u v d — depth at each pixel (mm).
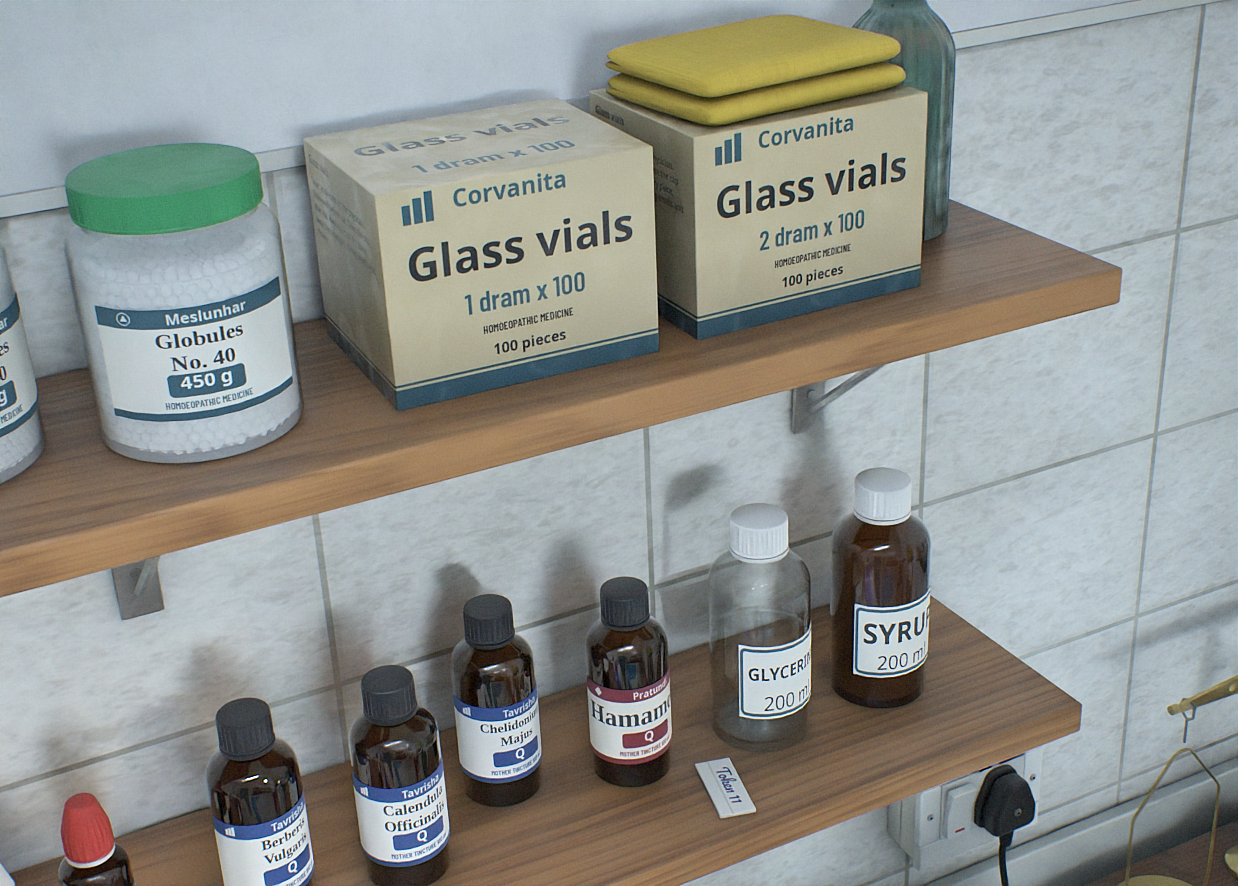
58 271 785
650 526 1004
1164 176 1093
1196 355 1171
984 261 883
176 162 702
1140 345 1141
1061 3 1001
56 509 673
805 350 789
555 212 740
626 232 760
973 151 1012
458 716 902
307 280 844
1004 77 1002
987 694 993
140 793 909
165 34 768
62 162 768
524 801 921
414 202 710
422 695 972
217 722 803
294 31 795
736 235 790
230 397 698
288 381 723
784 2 913
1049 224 1062
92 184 678
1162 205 1102
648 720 910
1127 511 1198
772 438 1023
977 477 1116
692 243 784
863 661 972
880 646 964
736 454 1014
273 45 793
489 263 736
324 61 807
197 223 670
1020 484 1138
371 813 841
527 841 890
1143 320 1134
